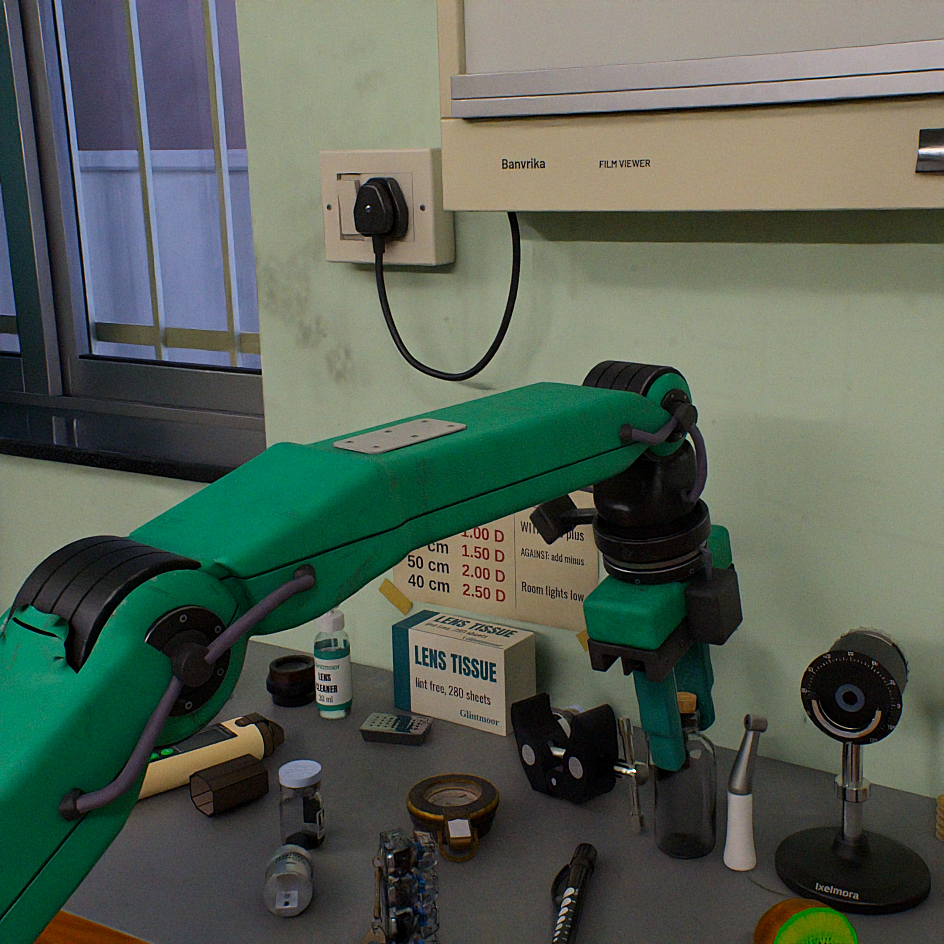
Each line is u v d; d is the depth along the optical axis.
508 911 0.819
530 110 0.907
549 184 0.923
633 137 0.884
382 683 1.166
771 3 0.829
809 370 0.938
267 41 1.135
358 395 1.157
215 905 0.837
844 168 0.815
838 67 0.795
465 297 1.079
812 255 0.922
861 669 0.812
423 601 1.161
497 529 1.104
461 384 1.097
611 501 0.793
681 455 0.784
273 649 1.253
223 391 1.447
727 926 0.801
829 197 0.823
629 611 0.777
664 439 0.738
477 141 0.947
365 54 1.085
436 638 1.076
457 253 1.075
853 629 0.870
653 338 0.997
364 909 0.826
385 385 1.139
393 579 1.174
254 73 1.149
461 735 1.059
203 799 0.964
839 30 0.810
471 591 1.131
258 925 0.815
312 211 1.145
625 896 0.832
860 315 0.913
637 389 0.755
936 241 0.878
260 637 1.276
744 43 0.842
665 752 0.844
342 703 1.091
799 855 0.850
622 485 0.787
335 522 0.579
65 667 0.510
